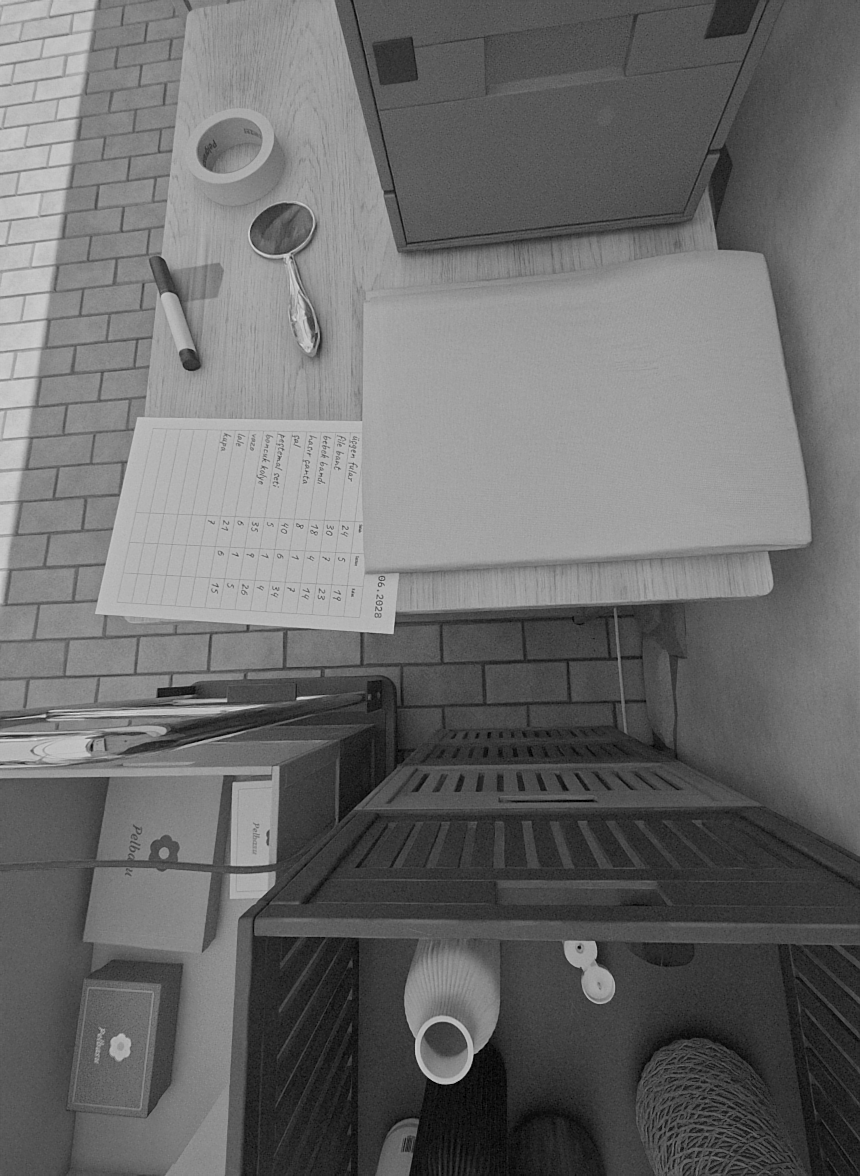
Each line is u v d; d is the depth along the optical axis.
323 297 0.495
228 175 0.506
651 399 0.421
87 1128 0.677
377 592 0.428
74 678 1.208
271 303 0.500
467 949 0.343
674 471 0.401
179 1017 0.694
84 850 0.717
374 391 0.457
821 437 0.441
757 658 0.583
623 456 0.414
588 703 1.081
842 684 0.439
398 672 1.131
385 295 0.482
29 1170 0.614
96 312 1.424
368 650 1.147
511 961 0.427
